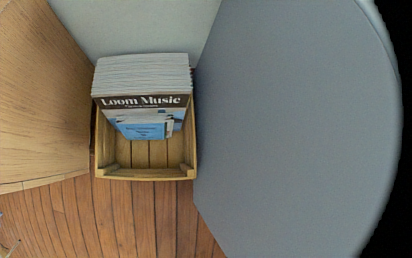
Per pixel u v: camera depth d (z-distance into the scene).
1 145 0.122
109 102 0.439
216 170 0.349
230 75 0.266
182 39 0.419
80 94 0.420
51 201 0.585
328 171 0.053
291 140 0.112
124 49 0.461
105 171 0.456
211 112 0.399
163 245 0.546
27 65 0.182
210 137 0.409
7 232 0.425
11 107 0.151
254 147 0.189
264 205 0.139
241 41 0.203
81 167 0.401
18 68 0.158
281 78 0.125
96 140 0.461
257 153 0.179
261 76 0.166
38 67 0.217
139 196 0.615
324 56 0.056
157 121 0.505
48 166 0.246
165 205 0.605
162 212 0.596
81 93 0.426
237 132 0.248
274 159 0.139
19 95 0.170
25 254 0.391
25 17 0.136
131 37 0.402
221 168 0.317
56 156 0.283
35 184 0.191
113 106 0.462
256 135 0.185
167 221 0.584
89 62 0.467
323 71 0.061
